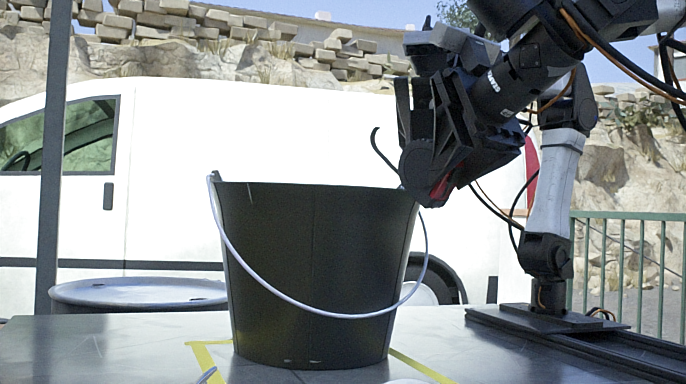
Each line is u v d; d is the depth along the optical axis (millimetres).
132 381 643
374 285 733
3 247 3145
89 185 3257
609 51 521
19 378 630
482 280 3801
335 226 696
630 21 524
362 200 698
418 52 783
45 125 2410
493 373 739
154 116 3407
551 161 1018
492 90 585
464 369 753
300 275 702
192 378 665
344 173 3619
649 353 878
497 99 585
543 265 980
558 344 884
